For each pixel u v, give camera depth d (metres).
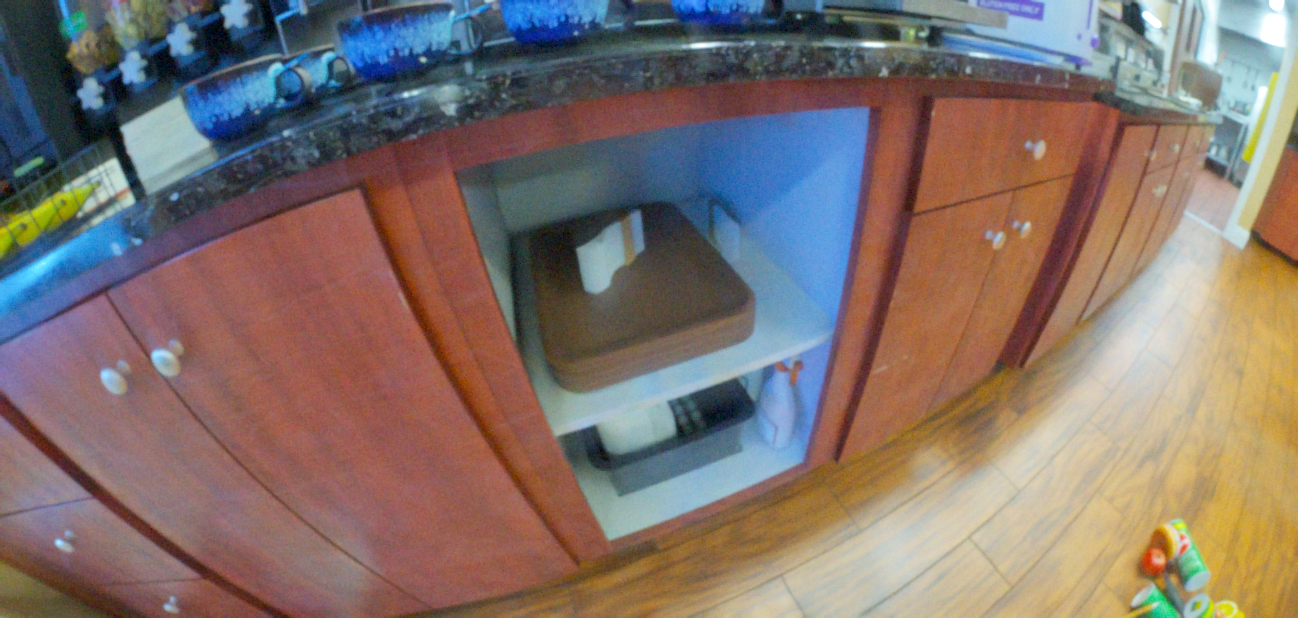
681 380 0.575
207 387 0.237
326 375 0.296
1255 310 1.181
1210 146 3.524
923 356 0.731
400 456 0.373
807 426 0.844
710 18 0.363
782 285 0.750
